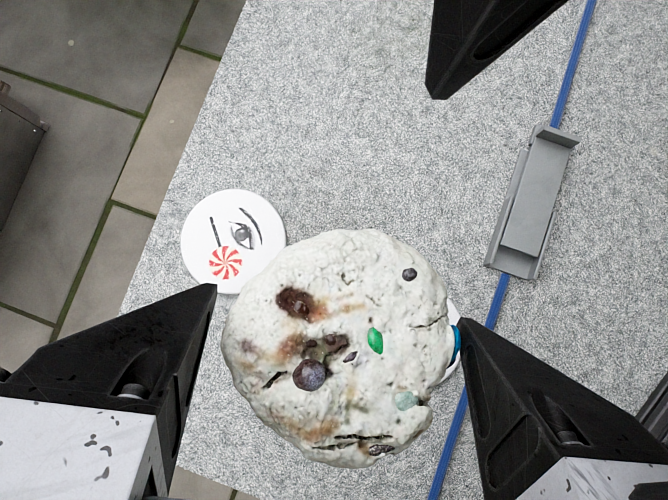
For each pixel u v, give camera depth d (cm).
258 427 31.2
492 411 12.3
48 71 126.4
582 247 32.0
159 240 32.7
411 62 33.7
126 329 11.1
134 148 123.4
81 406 8.4
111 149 123.6
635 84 33.1
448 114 33.2
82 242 121.0
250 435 31.1
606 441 10.1
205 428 31.2
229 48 34.1
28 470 7.2
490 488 11.8
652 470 9.3
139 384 9.9
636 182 32.4
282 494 30.7
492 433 12.1
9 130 112.6
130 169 122.8
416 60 33.7
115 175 122.8
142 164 122.9
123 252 120.5
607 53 33.4
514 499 10.6
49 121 124.8
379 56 33.8
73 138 124.1
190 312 12.5
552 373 12.7
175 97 124.7
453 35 8.2
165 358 10.3
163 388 9.3
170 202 33.0
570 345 31.3
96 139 124.0
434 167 32.8
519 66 33.5
